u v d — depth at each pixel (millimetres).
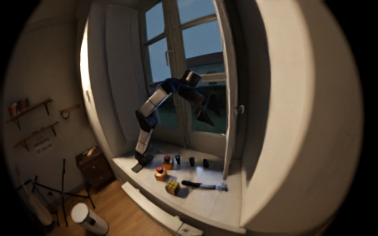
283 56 119
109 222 698
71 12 470
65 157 947
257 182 243
